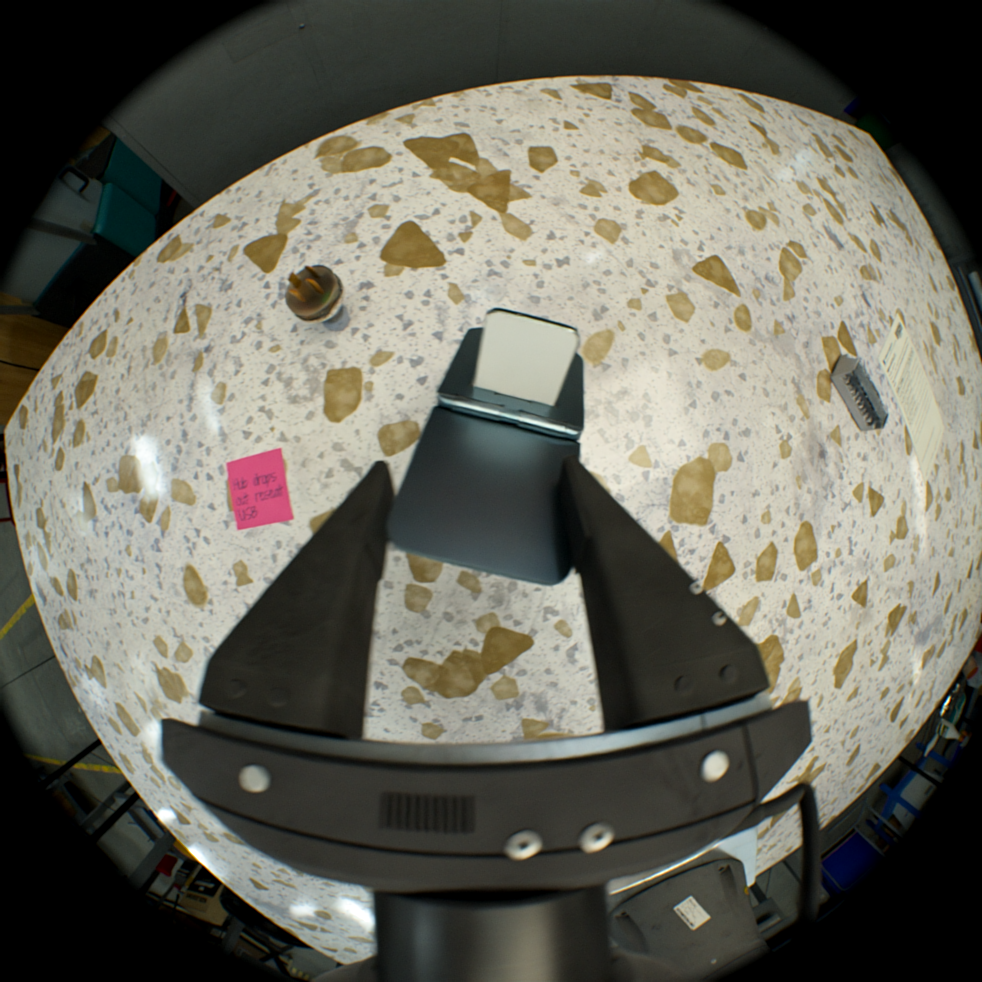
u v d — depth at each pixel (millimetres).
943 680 339
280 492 280
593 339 285
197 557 280
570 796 52
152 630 280
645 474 291
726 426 292
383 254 275
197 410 274
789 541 299
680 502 293
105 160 402
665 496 292
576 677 296
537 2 240
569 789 53
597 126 275
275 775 51
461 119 270
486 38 315
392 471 283
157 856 512
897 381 299
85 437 267
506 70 401
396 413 282
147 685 282
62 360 259
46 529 267
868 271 293
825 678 310
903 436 303
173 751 50
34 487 263
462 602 289
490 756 72
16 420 255
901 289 297
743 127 279
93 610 275
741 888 246
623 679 78
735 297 288
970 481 319
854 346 295
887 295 296
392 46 288
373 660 289
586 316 284
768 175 283
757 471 295
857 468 300
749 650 76
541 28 303
